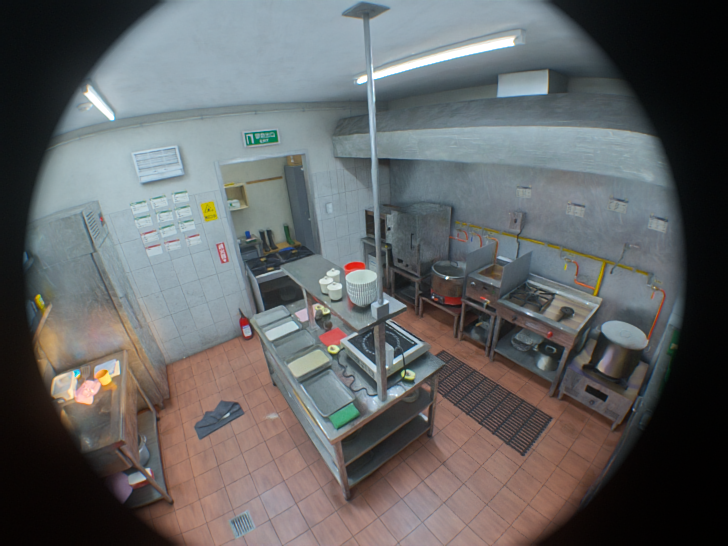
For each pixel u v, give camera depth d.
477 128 1.927
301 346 2.110
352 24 0.973
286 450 2.174
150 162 2.410
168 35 0.804
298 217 5.051
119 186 2.396
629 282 2.100
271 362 2.461
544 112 1.585
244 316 3.458
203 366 3.109
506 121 1.766
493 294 2.670
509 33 1.044
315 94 2.645
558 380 2.284
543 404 2.322
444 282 3.129
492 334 2.810
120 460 1.469
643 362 2.068
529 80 1.872
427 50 1.379
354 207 3.972
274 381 2.672
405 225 3.344
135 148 2.376
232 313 3.438
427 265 3.483
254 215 4.891
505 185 2.794
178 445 2.217
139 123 2.328
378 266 1.240
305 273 1.850
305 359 1.915
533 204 2.619
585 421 2.098
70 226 1.730
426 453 2.070
